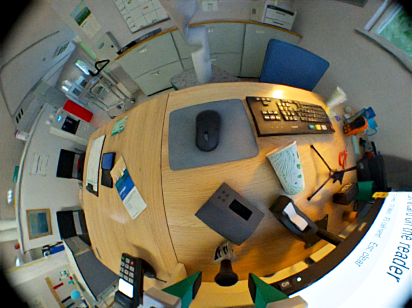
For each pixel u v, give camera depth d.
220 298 0.079
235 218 0.159
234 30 0.498
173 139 0.256
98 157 0.279
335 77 0.313
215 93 0.289
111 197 0.234
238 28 0.469
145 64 0.732
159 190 0.231
